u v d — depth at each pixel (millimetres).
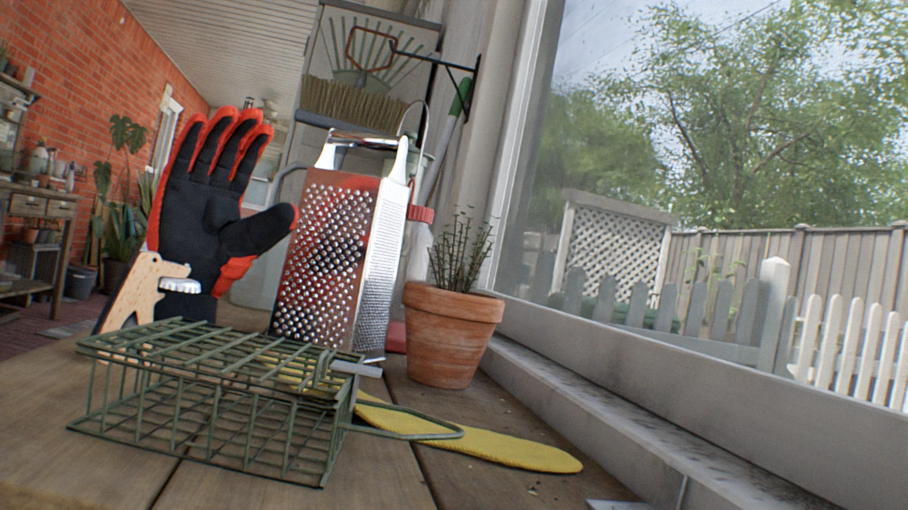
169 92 7304
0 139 3583
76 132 4875
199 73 7576
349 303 603
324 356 295
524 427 483
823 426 301
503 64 1155
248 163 555
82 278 4835
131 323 413
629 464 381
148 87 6508
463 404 527
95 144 5361
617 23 796
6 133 3646
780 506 272
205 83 8113
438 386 574
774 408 341
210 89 8456
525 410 548
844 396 303
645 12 715
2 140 3611
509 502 311
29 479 209
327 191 629
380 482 305
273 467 294
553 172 938
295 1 4653
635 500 345
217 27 5562
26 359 359
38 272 4392
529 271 957
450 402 525
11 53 3529
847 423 285
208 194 543
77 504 207
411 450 371
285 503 255
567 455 403
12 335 3198
